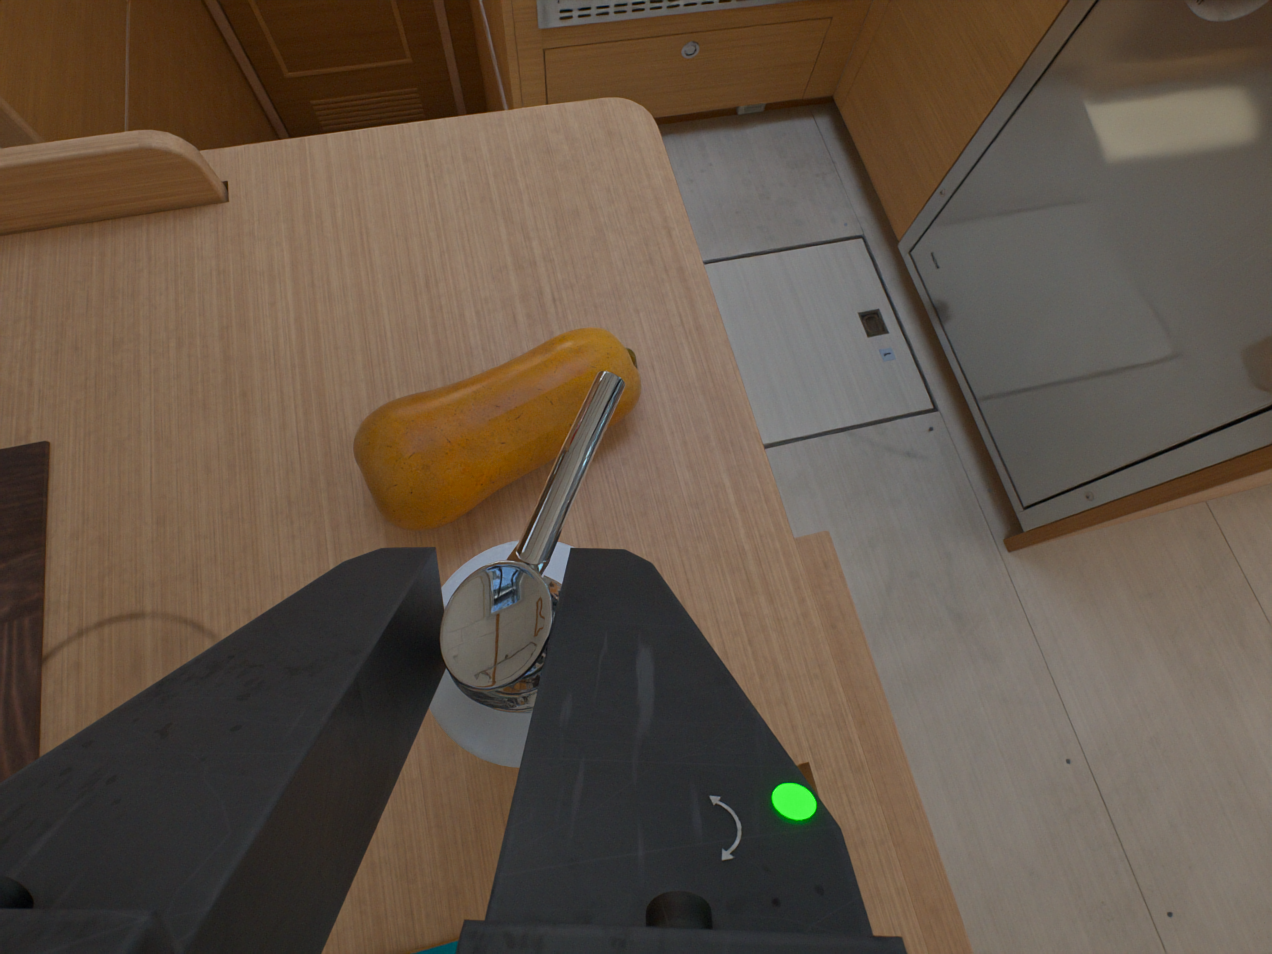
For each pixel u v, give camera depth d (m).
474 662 0.094
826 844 0.064
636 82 1.210
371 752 0.092
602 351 0.291
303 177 0.365
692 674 0.087
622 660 0.090
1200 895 0.964
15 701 0.265
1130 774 1.015
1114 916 0.947
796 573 0.310
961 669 1.051
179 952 0.054
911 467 1.163
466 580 0.097
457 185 0.371
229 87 1.915
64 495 0.297
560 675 0.087
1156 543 1.148
